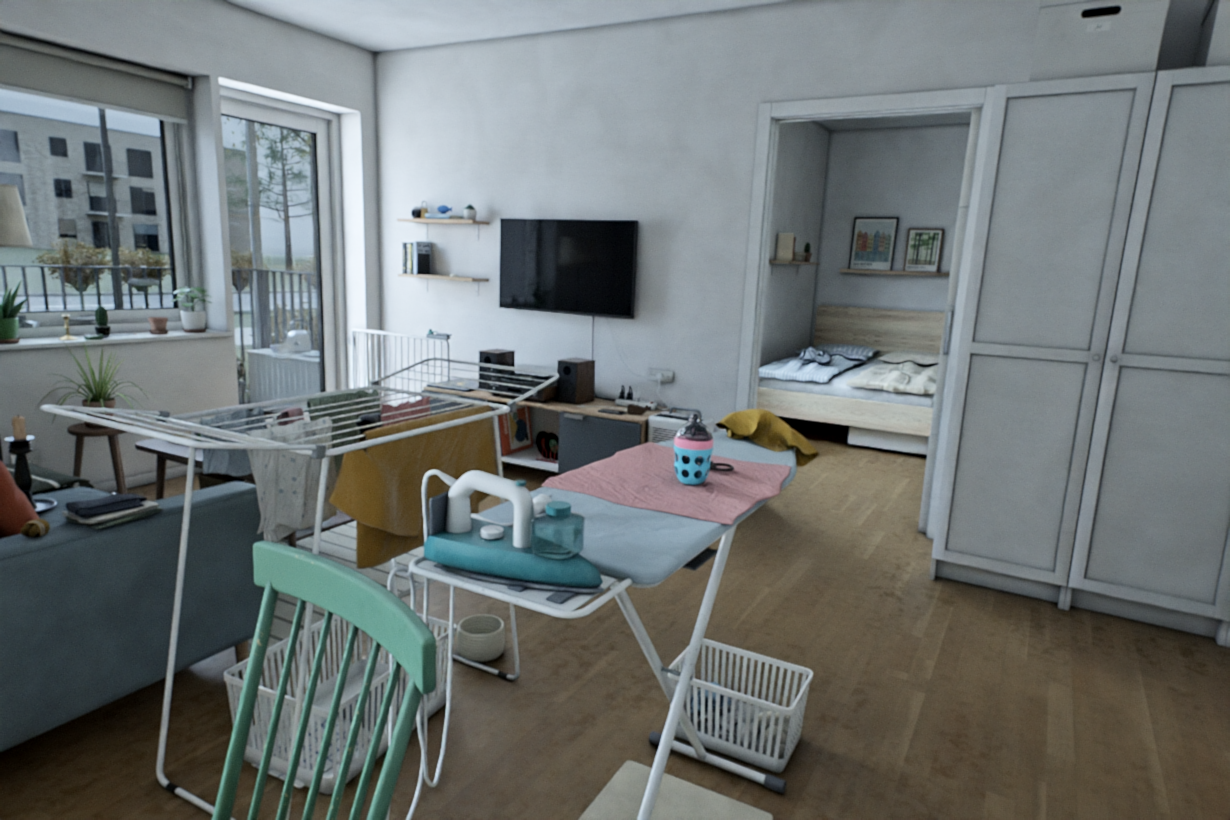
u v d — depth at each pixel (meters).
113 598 2.016
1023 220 3.036
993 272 3.111
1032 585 3.270
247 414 1.994
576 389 4.476
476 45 4.852
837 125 7.208
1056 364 3.052
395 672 0.974
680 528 1.308
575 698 2.375
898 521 4.176
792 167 6.660
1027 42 3.442
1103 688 2.589
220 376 4.589
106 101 4.060
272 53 4.622
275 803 1.893
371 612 1.019
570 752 2.119
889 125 7.126
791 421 6.731
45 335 3.970
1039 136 2.972
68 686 1.954
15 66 3.718
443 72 5.006
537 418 5.016
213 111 4.358
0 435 3.689
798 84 3.935
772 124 4.035
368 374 5.574
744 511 1.403
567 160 4.653
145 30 4.010
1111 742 2.295
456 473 2.087
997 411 3.177
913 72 3.674
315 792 1.058
